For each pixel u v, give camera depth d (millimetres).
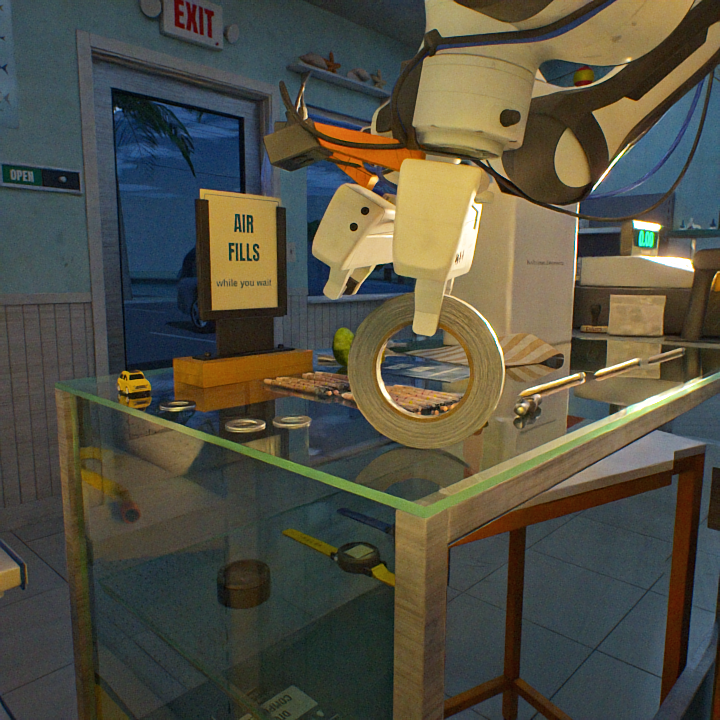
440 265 370
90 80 2590
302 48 3413
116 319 2868
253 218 803
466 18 399
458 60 401
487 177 399
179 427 565
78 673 821
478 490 411
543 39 340
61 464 786
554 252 1162
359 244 570
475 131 412
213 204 757
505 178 645
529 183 558
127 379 695
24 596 2033
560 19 325
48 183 2508
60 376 2635
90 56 2590
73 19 2526
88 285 2682
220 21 2967
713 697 1017
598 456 563
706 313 1311
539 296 1136
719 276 1216
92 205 2649
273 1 3239
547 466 486
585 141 522
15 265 2461
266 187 3376
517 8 313
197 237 746
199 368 736
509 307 1061
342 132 458
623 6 330
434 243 369
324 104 3573
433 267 371
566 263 1204
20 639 1797
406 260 374
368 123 3927
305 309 3628
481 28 397
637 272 1415
